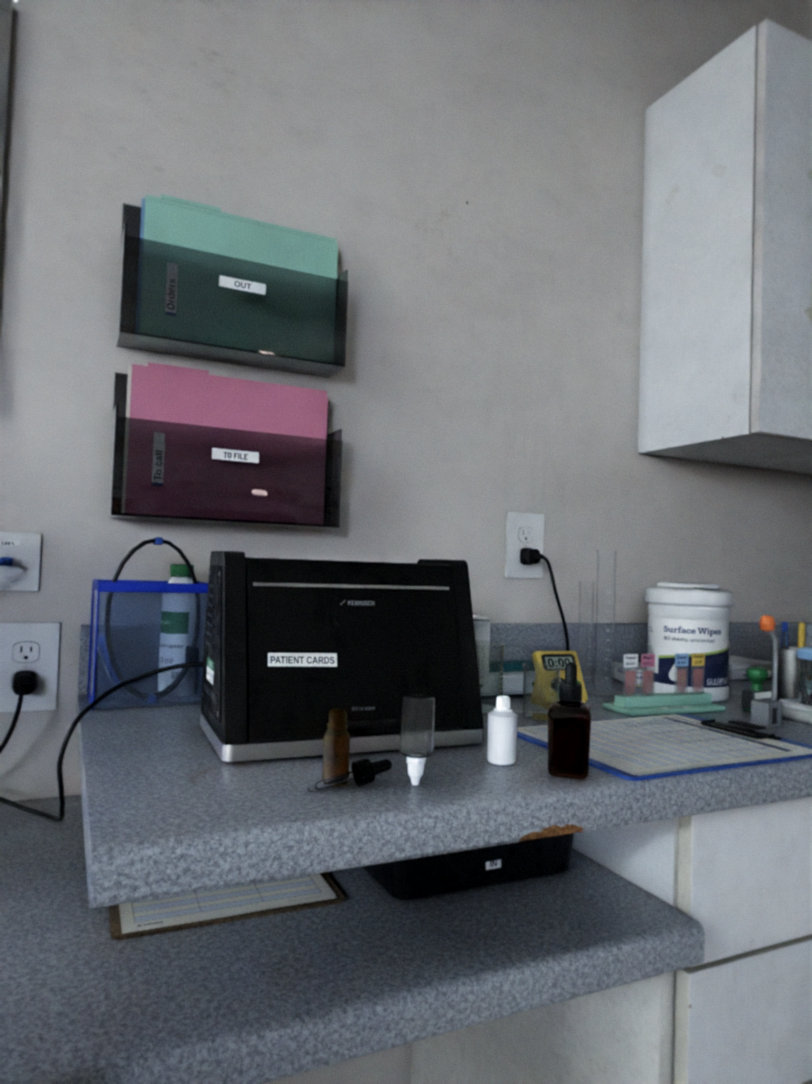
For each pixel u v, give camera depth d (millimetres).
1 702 1025
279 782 666
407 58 1318
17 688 1003
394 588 835
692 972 761
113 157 1104
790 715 1040
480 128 1382
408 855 596
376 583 828
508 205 1406
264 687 746
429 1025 601
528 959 657
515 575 1393
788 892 823
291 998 586
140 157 1120
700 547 1606
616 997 817
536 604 1418
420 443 1317
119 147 1108
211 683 804
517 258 1413
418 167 1324
